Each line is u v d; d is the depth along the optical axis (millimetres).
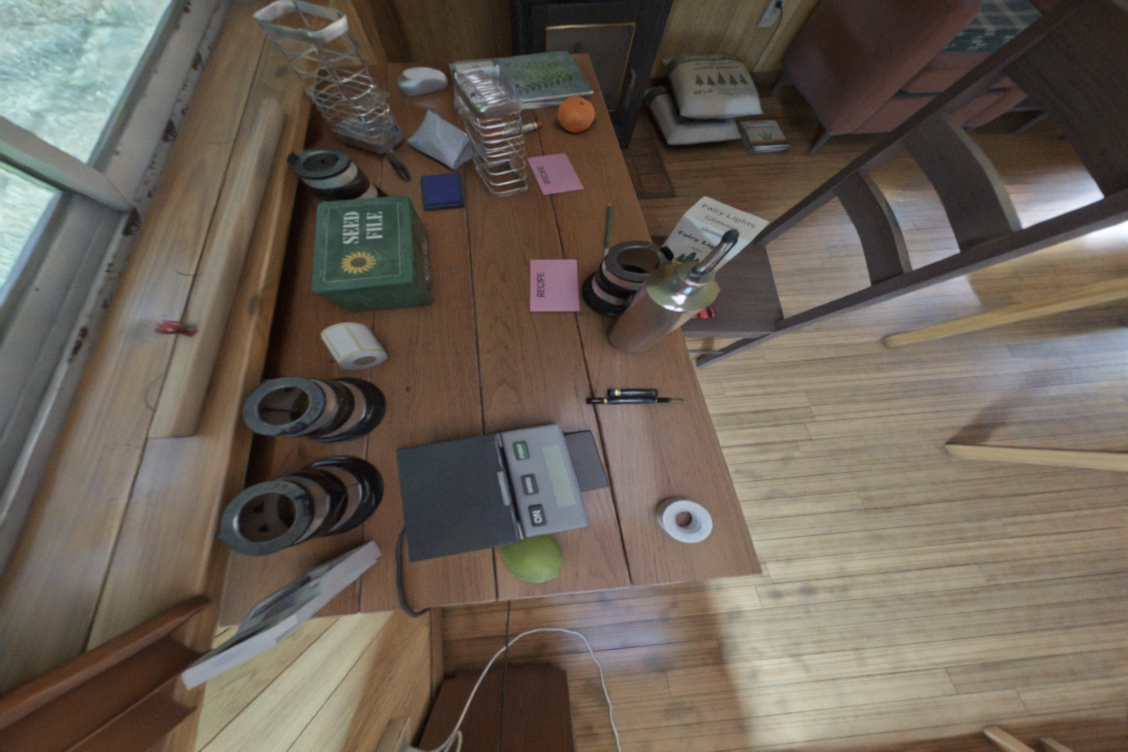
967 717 821
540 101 578
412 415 381
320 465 336
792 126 1644
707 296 262
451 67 607
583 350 414
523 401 387
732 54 1596
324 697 459
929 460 1049
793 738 807
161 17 470
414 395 390
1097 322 1231
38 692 167
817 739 807
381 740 568
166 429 275
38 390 307
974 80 428
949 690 840
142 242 377
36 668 235
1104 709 826
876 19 1174
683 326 733
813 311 638
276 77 492
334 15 389
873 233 555
